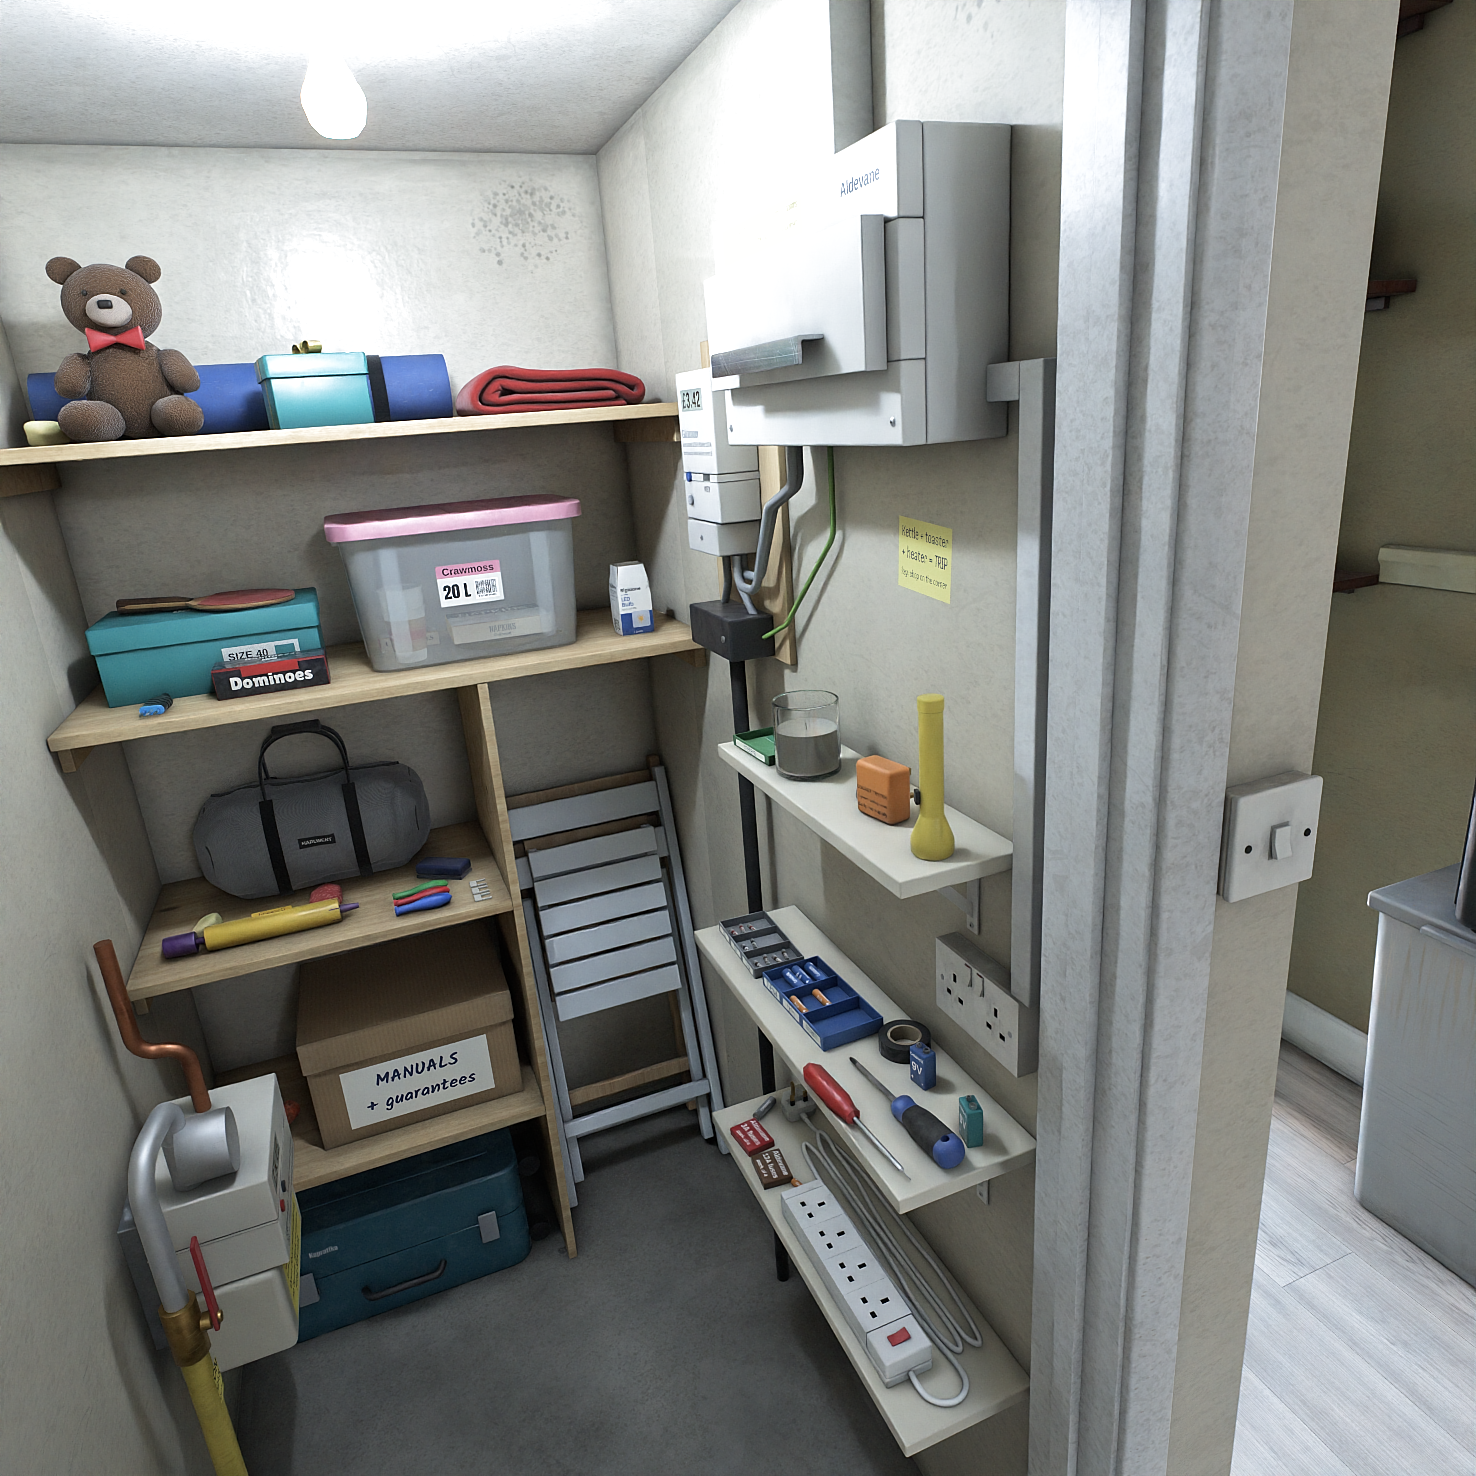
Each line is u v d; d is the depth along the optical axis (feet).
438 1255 6.049
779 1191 4.669
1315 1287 5.727
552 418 4.914
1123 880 2.518
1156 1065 2.582
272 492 5.724
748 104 3.947
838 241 2.682
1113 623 2.366
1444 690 6.225
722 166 4.278
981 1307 3.972
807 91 3.224
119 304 4.393
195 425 4.549
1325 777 7.128
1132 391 2.196
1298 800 2.446
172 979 4.942
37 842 4.120
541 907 6.584
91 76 4.116
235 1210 4.228
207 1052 6.388
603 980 6.915
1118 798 2.480
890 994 4.227
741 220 3.390
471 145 5.512
